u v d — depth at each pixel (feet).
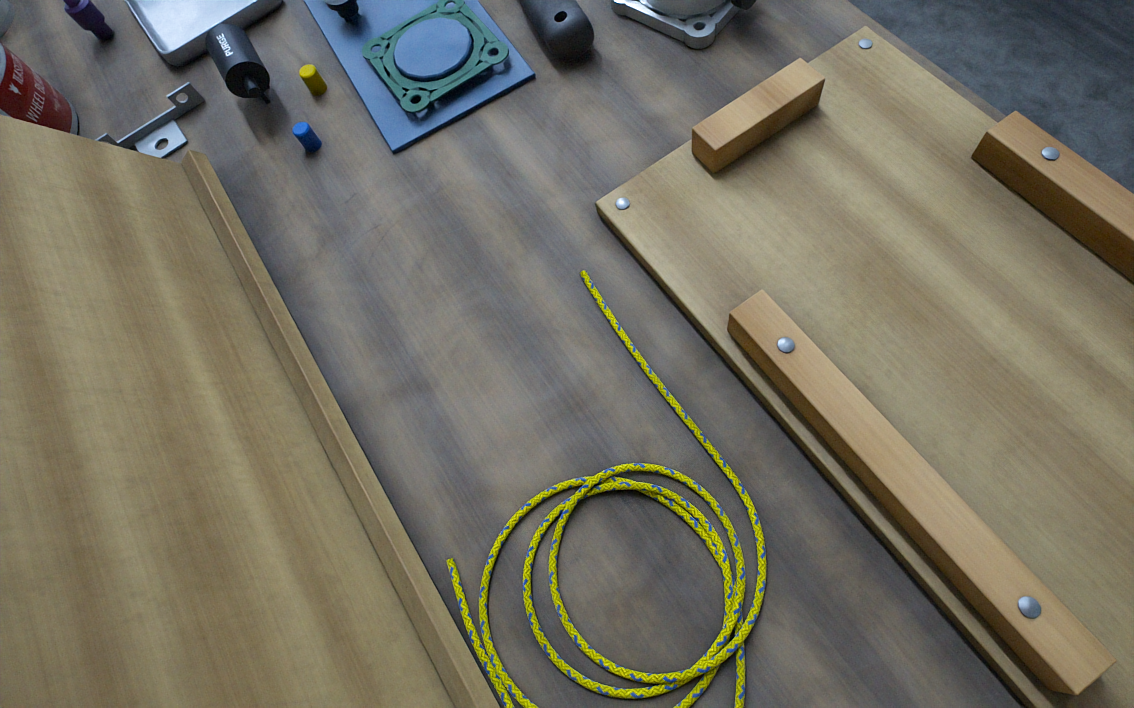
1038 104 4.659
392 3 1.646
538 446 1.155
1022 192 1.176
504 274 1.304
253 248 1.354
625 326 1.225
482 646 1.029
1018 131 1.155
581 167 1.383
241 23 1.675
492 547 1.087
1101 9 4.915
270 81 1.610
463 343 1.255
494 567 1.083
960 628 0.951
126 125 1.614
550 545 1.085
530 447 1.156
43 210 1.109
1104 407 1.023
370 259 1.360
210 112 1.594
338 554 1.014
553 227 1.333
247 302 1.286
